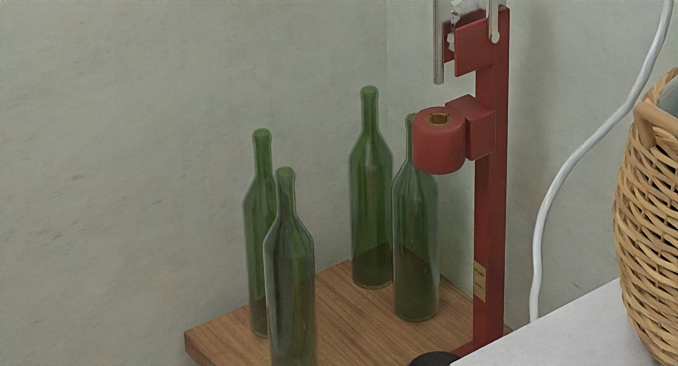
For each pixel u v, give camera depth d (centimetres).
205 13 224.7
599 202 212.6
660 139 145.8
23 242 219.4
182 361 244.9
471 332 237.7
